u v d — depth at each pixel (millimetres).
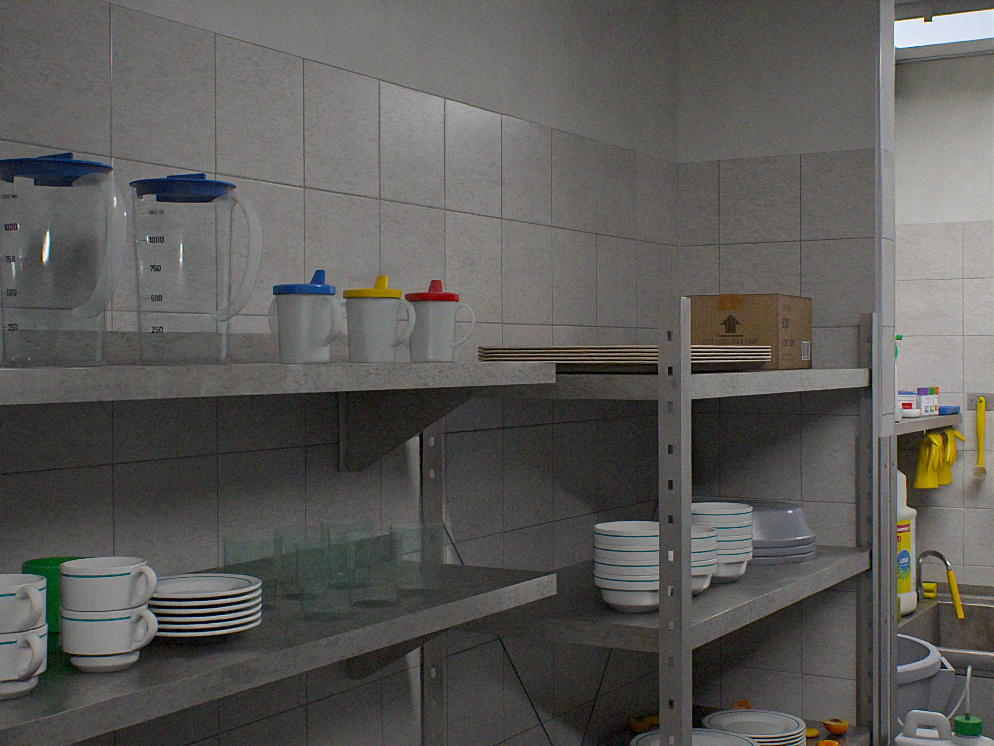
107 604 1381
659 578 2012
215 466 1820
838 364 2907
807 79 2934
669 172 3047
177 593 1570
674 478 1999
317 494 2001
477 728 2372
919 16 3745
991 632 4324
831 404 2915
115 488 1672
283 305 1937
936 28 3729
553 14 2598
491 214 2411
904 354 4579
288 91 1946
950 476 4399
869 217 2872
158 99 1732
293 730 1956
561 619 2100
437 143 2266
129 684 1342
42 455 1578
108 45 1662
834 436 2913
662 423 2008
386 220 2145
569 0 2652
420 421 1987
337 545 2031
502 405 2443
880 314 2868
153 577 1390
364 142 2097
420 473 2225
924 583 4491
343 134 2053
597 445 2755
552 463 2598
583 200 2702
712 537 2278
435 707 2208
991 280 4440
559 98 2618
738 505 2491
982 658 3591
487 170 2399
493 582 1934
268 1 1909
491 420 2411
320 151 2007
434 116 2259
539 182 2554
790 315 2639
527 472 2517
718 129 3035
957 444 4498
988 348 4446
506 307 2454
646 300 2948
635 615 2120
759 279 2992
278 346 1918
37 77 1572
